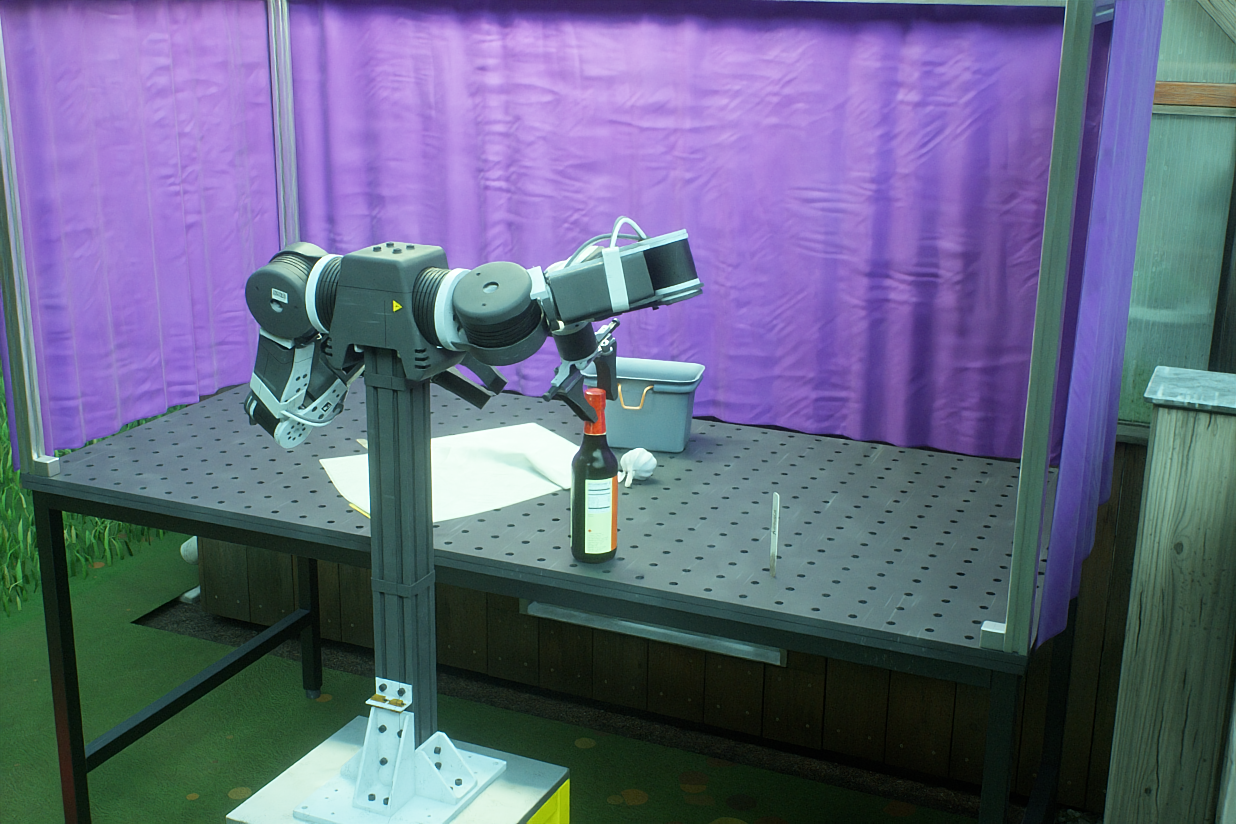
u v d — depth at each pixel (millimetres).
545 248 2938
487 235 2972
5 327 2463
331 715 3322
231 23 2914
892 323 2701
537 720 3312
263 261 3107
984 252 2604
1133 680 1296
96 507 2501
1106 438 2420
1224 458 1218
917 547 2269
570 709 3410
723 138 2736
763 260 2766
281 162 3071
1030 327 2606
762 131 2706
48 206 2537
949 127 2572
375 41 2960
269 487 2483
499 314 1817
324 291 1929
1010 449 2679
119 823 2905
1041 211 2545
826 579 2147
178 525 2440
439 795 2087
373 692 3427
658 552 2235
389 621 2045
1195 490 1234
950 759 3093
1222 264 2646
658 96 2759
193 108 2845
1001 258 2595
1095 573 2859
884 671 3091
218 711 3334
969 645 1947
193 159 2862
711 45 2702
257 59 3000
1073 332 2582
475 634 3491
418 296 1875
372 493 2001
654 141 2782
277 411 2066
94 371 2686
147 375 2824
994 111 2540
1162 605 1269
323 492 2463
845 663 3123
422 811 2064
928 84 2563
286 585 3686
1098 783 2966
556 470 2536
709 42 2702
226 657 3103
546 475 2523
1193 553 1248
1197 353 2712
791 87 2660
